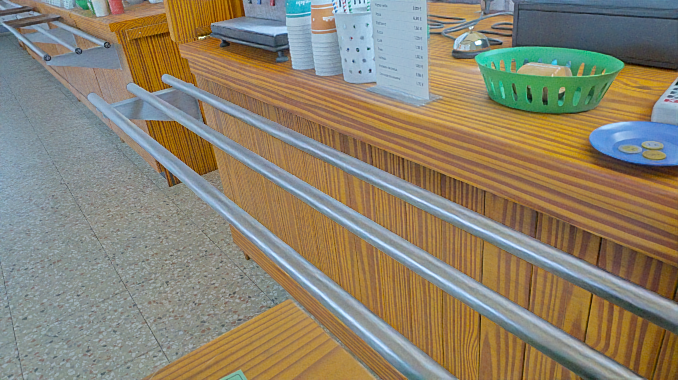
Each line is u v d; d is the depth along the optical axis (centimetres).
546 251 59.6
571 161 61.7
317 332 40.5
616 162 60.2
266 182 152.8
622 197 57.4
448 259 93.0
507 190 73.6
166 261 213.2
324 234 132.7
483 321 91.3
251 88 133.9
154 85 255.3
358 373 36.4
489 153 71.4
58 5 349.3
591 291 55.5
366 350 134.9
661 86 81.1
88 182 296.6
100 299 194.8
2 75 617.1
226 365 38.5
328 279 59.5
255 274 198.0
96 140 362.0
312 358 38.1
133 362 163.1
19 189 298.8
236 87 142.0
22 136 390.0
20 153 355.5
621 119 71.3
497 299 53.1
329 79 106.7
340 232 124.8
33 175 316.0
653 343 64.4
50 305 195.0
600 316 69.7
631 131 65.0
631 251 62.3
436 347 107.7
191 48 155.7
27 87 542.1
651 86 81.6
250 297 185.8
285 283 168.7
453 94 89.0
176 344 168.2
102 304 191.9
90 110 433.9
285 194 144.2
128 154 330.0
